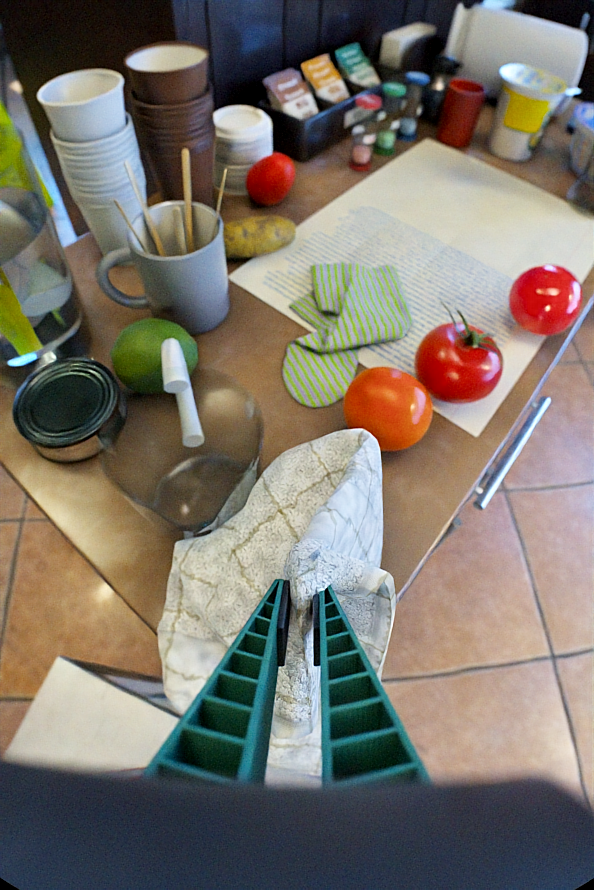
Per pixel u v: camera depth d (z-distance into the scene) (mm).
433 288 487
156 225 412
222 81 565
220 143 516
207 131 449
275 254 507
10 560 1156
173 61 432
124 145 388
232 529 276
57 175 916
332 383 415
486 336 375
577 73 638
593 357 1585
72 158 378
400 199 572
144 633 1082
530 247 533
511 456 486
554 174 630
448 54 684
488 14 644
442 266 507
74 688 441
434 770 947
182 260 366
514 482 1322
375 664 197
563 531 1247
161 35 490
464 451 386
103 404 364
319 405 404
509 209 573
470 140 649
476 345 343
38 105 774
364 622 183
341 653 121
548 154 662
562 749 965
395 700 1023
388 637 181
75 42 590
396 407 333
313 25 617
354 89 651
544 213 573
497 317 469
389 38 655
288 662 152
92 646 1060
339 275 476
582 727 989
